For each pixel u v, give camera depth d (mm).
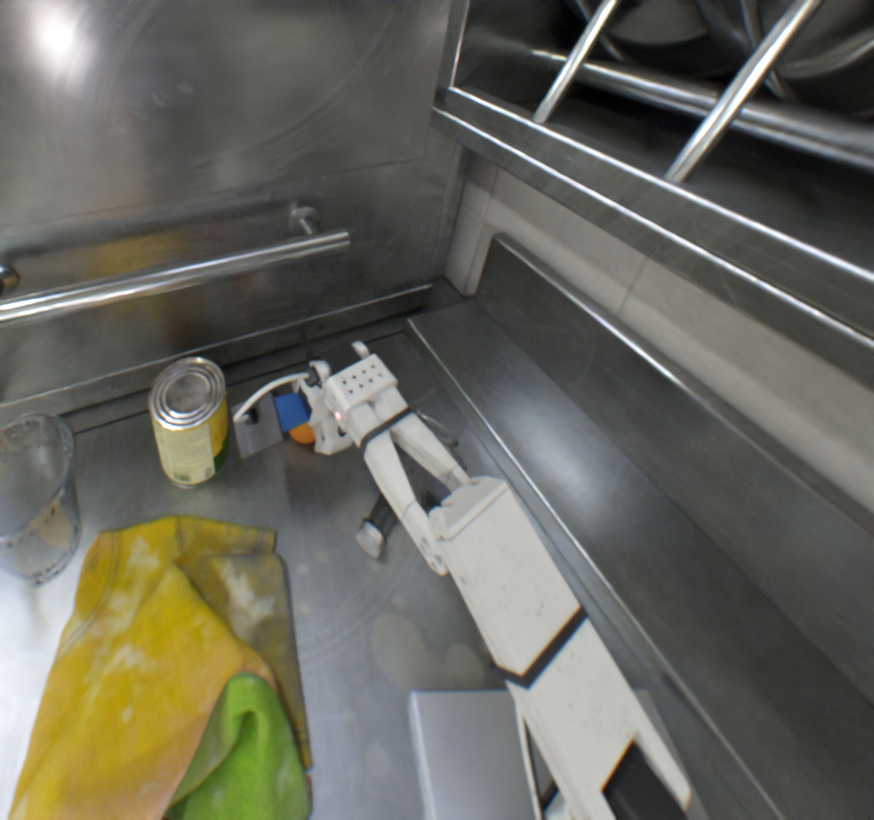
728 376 369
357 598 361
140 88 361
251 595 351
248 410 365
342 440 393
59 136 355
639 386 420
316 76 414
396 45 430
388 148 486
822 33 184
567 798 202
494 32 203
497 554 242
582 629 230
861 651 299
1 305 352
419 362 567
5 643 333
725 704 295
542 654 219
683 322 396
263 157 433
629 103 234
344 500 424
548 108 166
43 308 357
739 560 360
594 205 147
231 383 534
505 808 269
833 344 98
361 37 412
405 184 524
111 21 331
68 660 317
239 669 311
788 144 145
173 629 323
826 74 192
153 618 327
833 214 137
